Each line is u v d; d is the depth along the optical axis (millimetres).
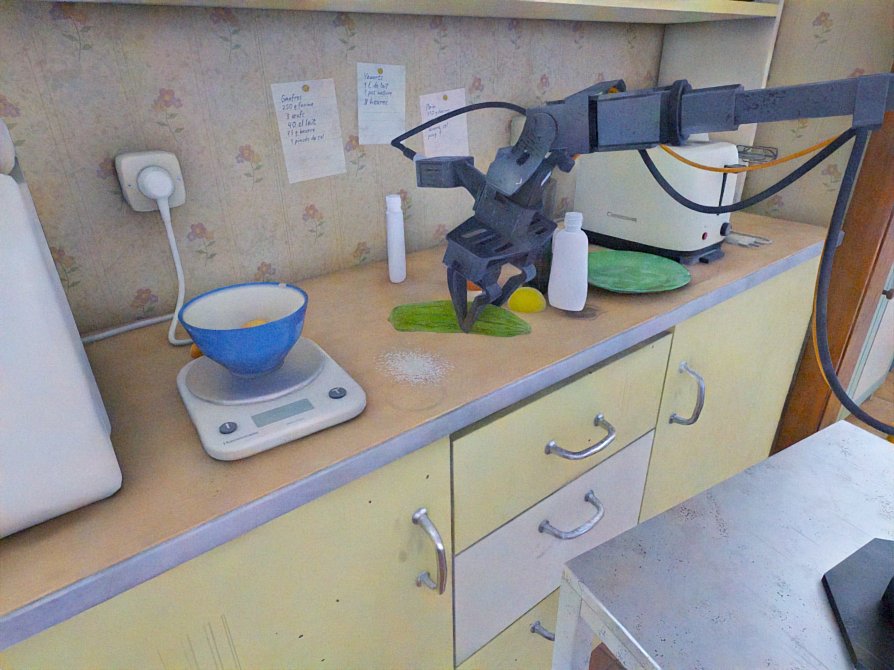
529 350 683
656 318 768
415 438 549
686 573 512
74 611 393
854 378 1743
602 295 837
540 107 444
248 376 582
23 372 381
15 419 386
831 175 1141
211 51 730
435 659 740
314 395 561
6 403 380
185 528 430
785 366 1221
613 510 925
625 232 991
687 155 878
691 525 564
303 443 523
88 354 694
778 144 1202
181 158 752
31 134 647
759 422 1245
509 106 566
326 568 552
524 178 468
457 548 681
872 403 2081
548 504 783
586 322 752
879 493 601
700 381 875
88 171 693
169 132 733
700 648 447
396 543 606
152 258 773
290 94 807
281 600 529
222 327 618
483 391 600
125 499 460
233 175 801
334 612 582
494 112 1052
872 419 368
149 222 755
